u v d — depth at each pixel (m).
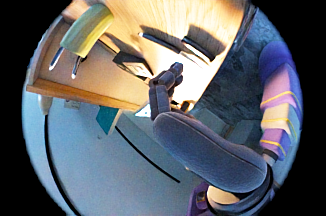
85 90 0.400
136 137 2.865
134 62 0.236
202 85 0.172
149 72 0.303
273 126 0.147
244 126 1.153
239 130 1.264
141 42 0.138
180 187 1.602
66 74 0.222
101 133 1.810
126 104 0.788
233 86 0.891
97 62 0.367
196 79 0.166
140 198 0.895
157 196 1.091
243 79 0.631
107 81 0.528
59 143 0.611
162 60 0.178
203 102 2.610
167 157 2.827
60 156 0.483
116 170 1.205
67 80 0.245
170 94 0.100
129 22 0.079
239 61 0.492
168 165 2.379
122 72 0.597
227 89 1.070
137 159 1.890
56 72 0.152
